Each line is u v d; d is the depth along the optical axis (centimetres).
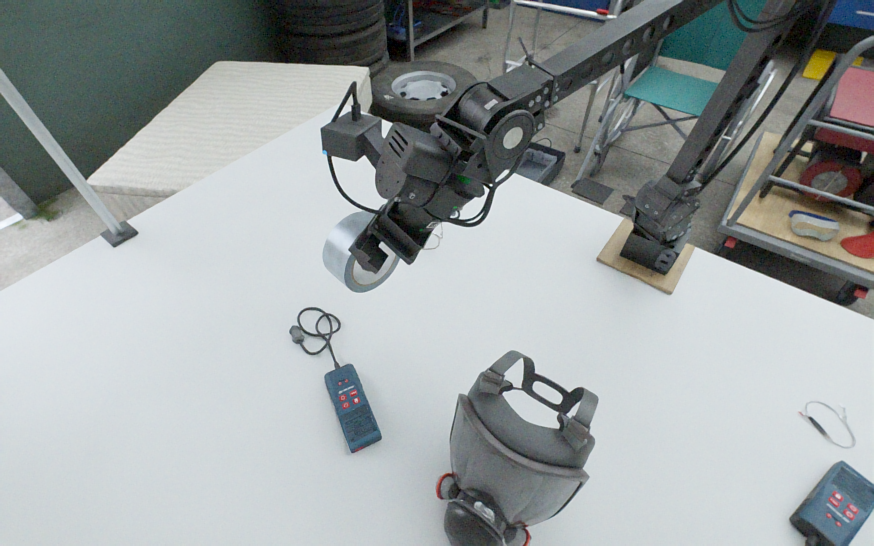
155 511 59.8
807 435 64.8
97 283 88.5
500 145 42.4
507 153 43.6
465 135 48.6
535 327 78.9
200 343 78.2
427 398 70.1
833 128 139.4
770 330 77.3
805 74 308.8
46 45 204.2
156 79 248.8
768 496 59.4
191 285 87.6
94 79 225.2
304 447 65.3
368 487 61.3
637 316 80.0
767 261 191.0
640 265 87.2
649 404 68.6
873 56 324.3
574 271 87.8
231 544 57.0
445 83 279.9
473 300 83.4
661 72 211.8
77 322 82.0
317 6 244.5
